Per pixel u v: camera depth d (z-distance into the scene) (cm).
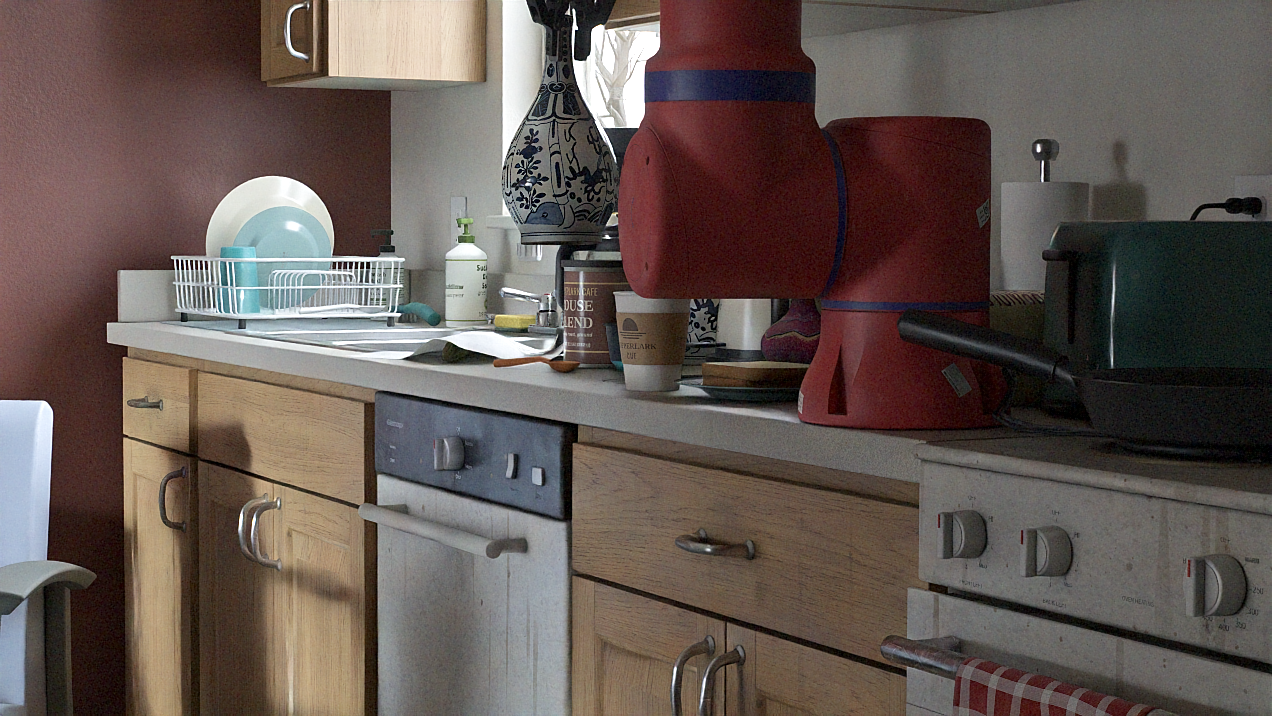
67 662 351.2
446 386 288.0
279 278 423.2
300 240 430.0
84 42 442.1
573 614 262.2
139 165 448.3
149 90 448.5
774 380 239.3
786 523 220.2
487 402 276.9
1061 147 278.5
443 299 444.7
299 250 430.4
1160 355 213.5
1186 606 160.0
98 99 443.9
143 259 449.7
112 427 448.5
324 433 334.4
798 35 206.8
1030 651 179.2
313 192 438.1
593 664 257.9
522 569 275.7
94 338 445.9
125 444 431.3
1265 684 156.2
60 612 349.3
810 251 204.8
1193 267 214.4
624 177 211.9
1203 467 174.4
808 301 267.0
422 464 301.9
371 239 471.9
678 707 232.0
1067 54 277.1
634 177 208.1
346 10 415.3
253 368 369.0
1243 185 250.0
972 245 208.8
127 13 445.7
